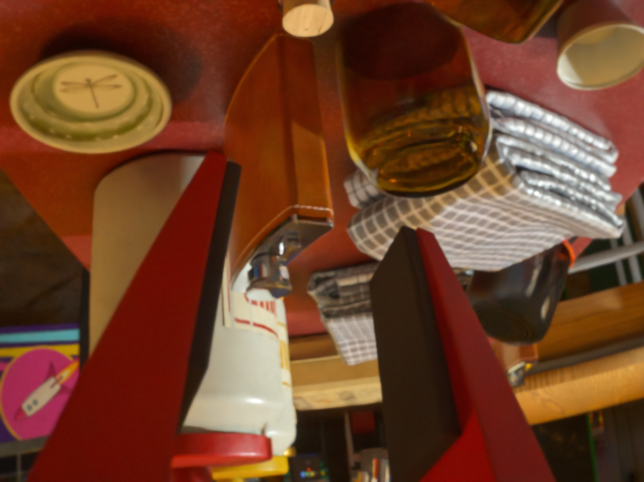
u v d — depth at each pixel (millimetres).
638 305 1307
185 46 342
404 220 435
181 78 368
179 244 55
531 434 52
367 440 9866
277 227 299
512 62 380
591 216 430
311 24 193
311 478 7916
